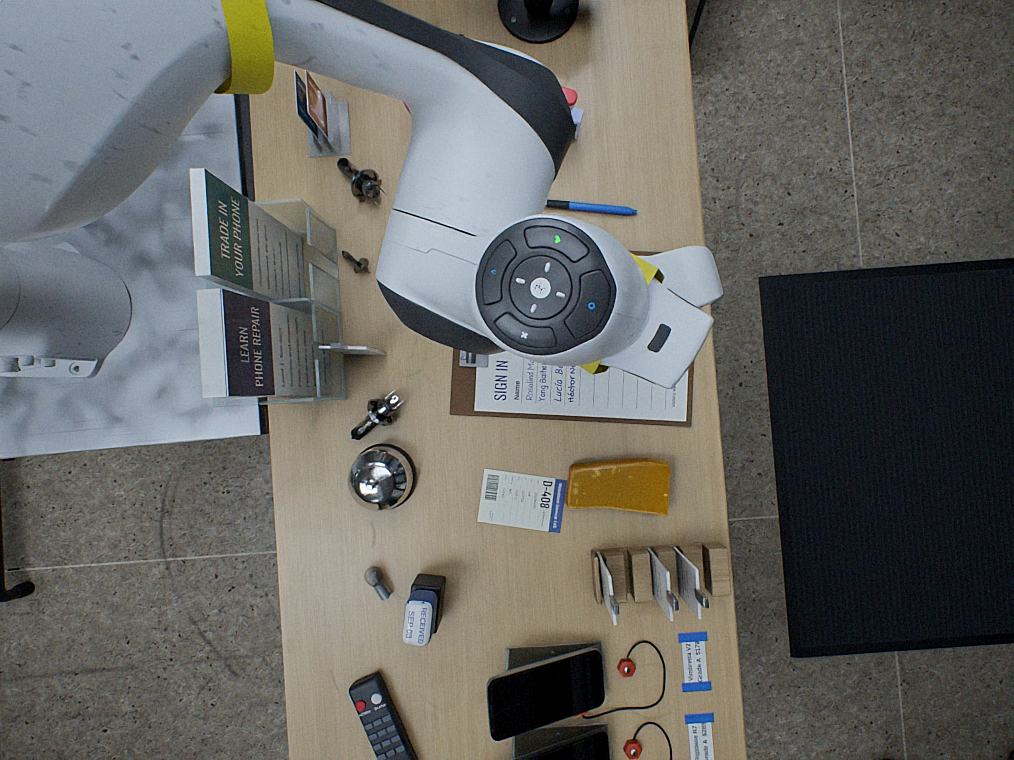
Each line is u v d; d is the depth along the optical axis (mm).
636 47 690
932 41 1646
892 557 1598
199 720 1614
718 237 1636
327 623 675
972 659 1598
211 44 203
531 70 291
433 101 286
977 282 1617
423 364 682
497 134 292
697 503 675
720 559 641
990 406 1608
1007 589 1594
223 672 1617
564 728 699
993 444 1605
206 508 1630
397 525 678
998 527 1597
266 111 692
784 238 1635
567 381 676
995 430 1605
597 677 648
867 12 1650
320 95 645
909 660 1600
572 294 254
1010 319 1614
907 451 1605
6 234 193
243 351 496
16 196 180
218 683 1617
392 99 691
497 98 286
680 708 669
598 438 678
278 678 1615
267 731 1612
